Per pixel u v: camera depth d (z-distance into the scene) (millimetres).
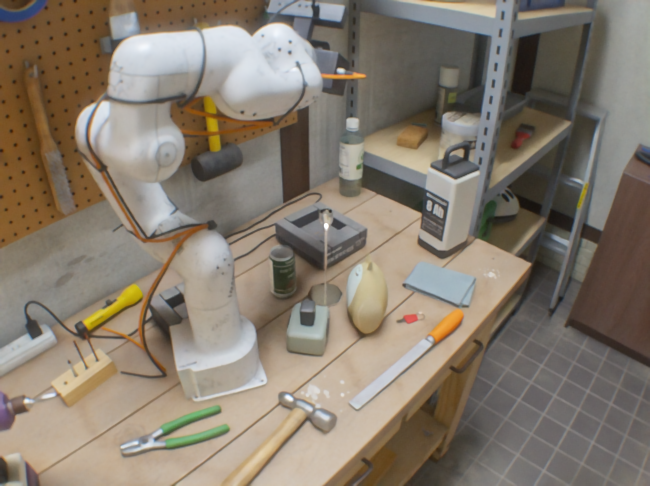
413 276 1000
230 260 669
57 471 630
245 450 685
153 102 471
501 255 1081
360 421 729
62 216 805
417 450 1337
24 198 734
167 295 888
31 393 748
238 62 536
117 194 572
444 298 946
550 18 1047
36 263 821
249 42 552
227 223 1162
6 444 656
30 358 810
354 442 697
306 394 772
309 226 1140
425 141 1395
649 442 1508
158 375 788
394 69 1400
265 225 1185
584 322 1943
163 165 509
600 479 1415
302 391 778
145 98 464
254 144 1119
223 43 523
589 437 1567
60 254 855
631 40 1639
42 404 731
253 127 641
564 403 1708
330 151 1340
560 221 2264
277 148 1181
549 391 1763
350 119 1193
